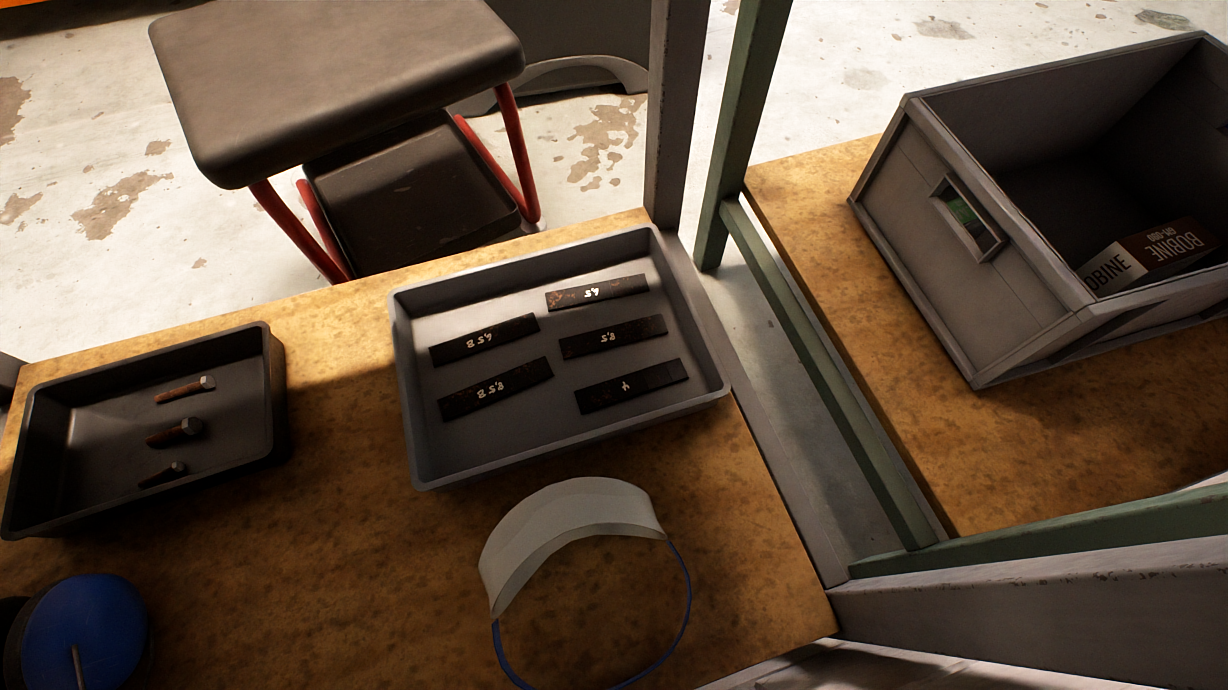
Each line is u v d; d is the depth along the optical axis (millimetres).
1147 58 585
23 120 1099
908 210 593
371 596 437
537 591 437
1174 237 555
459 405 510
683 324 548
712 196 736
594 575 443
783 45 1191
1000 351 519
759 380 790
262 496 478
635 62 1069
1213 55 576
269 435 465
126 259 917
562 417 507
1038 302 465
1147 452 528
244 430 505
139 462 491
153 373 524
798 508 486
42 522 455
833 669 444
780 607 429
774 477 501
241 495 479
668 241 641
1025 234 450
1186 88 605
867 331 599
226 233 943
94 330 847
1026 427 542
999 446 533
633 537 457
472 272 542
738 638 419
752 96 586
